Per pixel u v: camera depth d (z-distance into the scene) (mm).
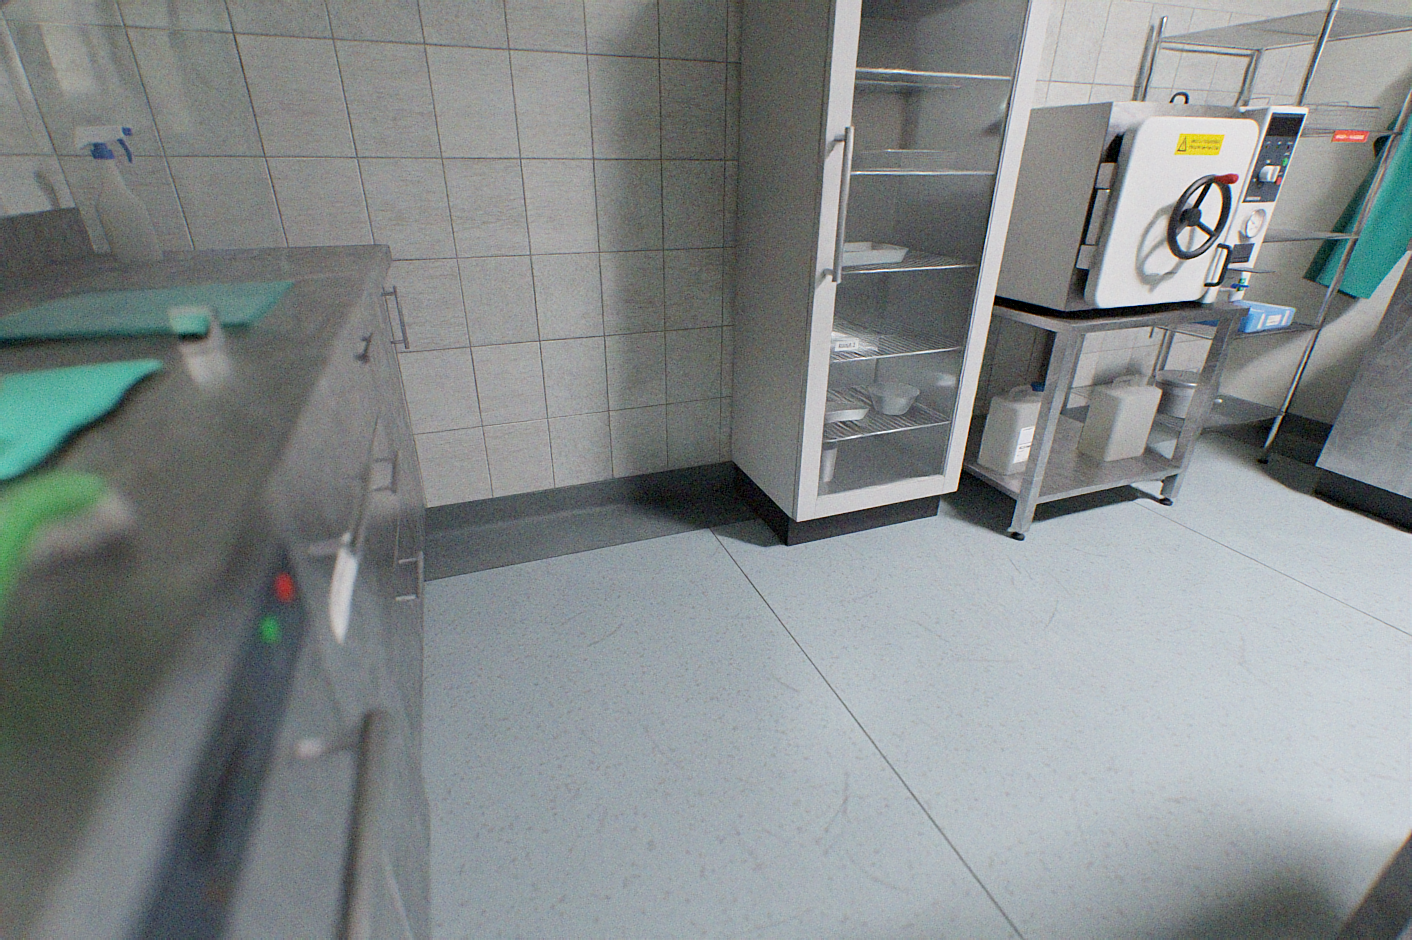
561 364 2016
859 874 1102
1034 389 2131
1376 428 2151
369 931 385
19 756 232
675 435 2259
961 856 1132
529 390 2013
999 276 2026
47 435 479
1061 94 2257
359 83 1565
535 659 1577
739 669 1549
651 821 1190
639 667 1553
